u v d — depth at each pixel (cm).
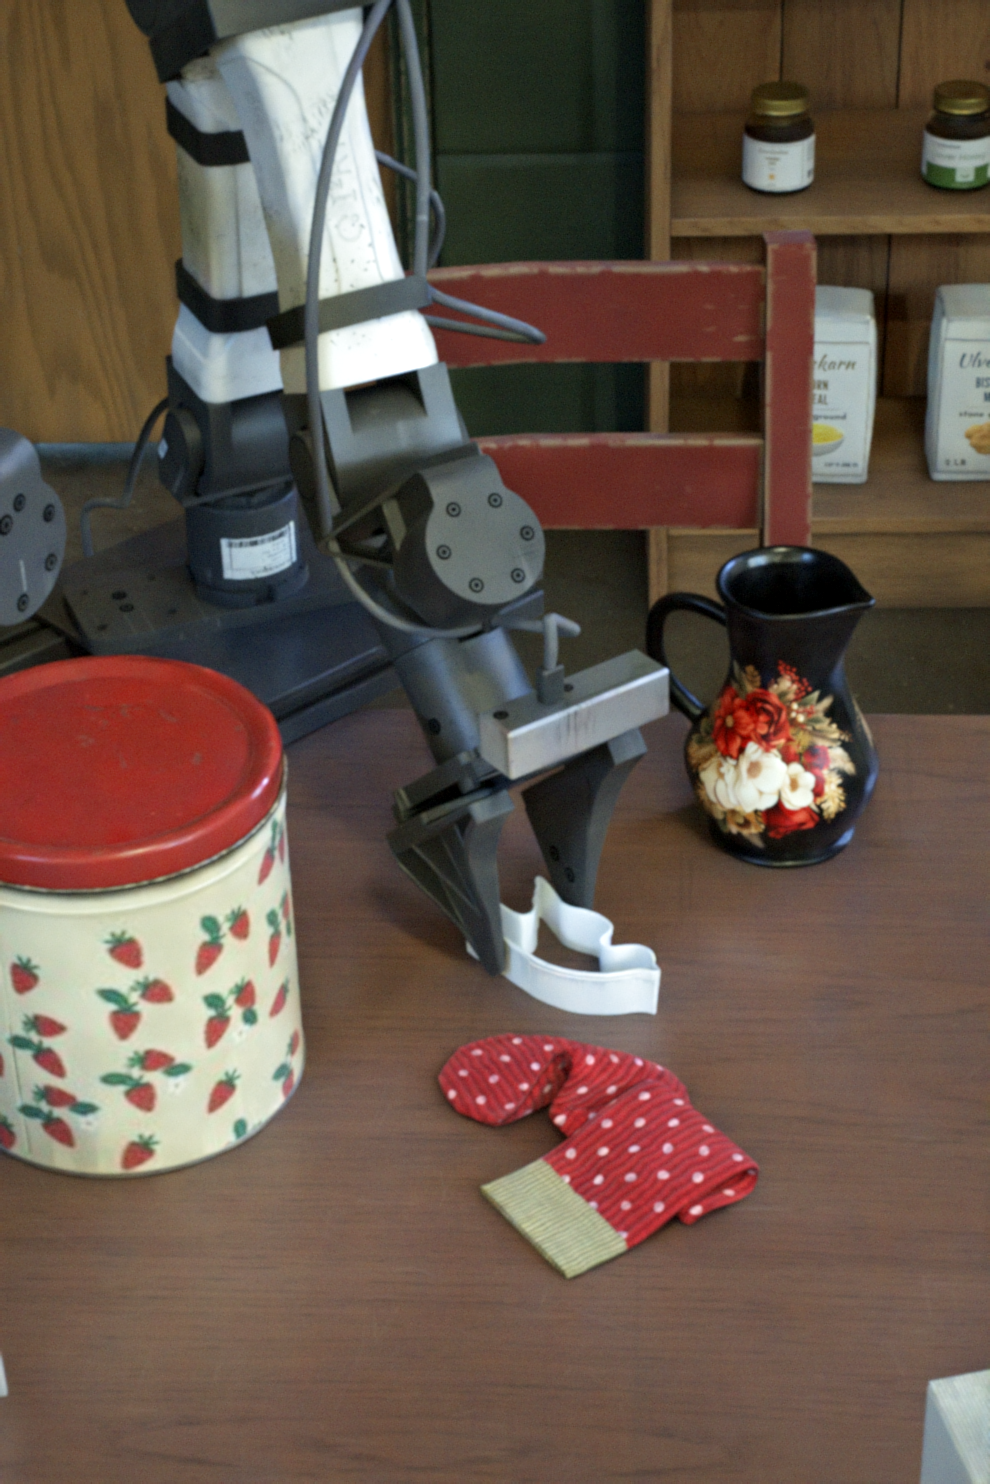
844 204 294.6
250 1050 133.3
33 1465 119.2
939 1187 131.6
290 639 163.1
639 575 325.8
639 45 313.9
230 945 129.4
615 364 334.7
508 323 145.3
